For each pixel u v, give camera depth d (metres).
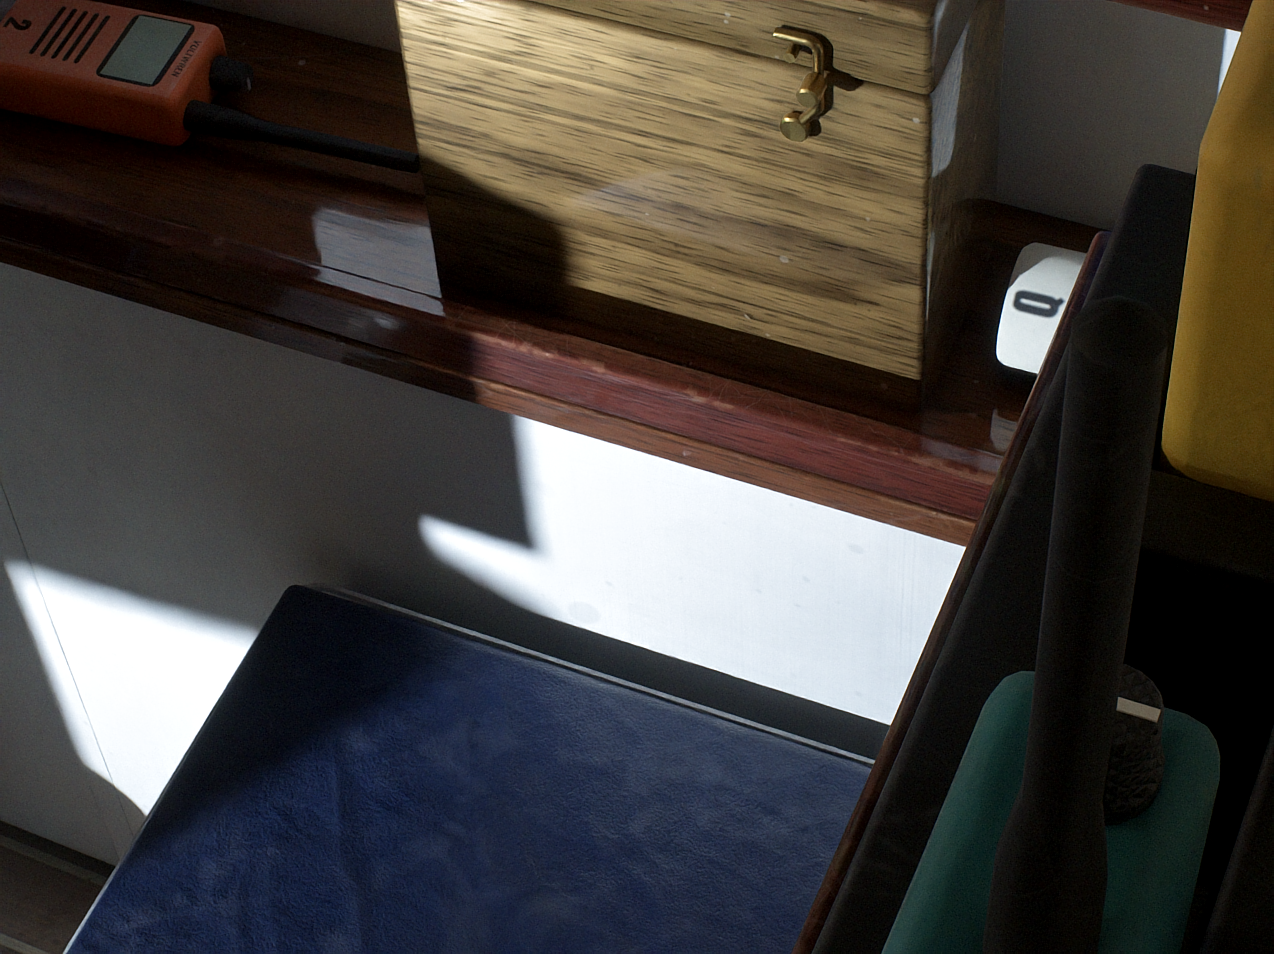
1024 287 1.068
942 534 1.066
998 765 0.344
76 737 1.611
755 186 1.038
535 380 1.114
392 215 1.203
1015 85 1.117
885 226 1.021
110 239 1.180
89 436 1.342
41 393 1.333
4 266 1.264
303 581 1.350
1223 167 0.419
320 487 1.279
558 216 1.104
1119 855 0.333
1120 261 0.506
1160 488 0.469
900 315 1.054
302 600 1.278
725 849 1.160
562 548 1.223
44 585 1.483
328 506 1.288
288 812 1.198
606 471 1.165
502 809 1.187
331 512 1.290
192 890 1.175
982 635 0.452
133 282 1.196
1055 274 1.067
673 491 1.153
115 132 1.253
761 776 1.184
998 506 0.530
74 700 1.574
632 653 1.261
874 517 1.078
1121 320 0.237
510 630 1.295
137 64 1.240
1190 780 0.340
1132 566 0.261
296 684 1.245
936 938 0.328
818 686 1.212
